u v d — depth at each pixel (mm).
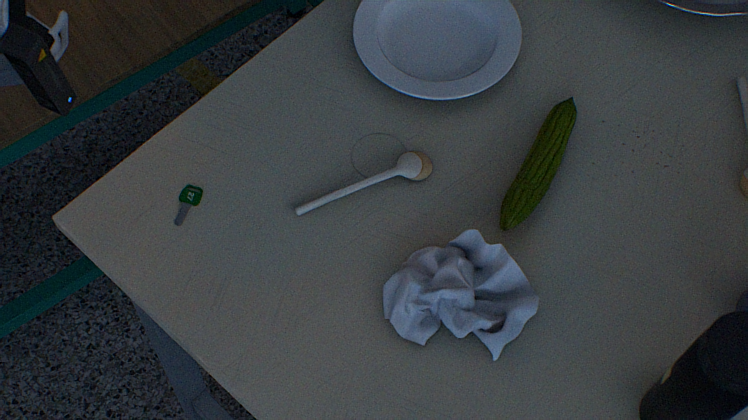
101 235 966
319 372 904
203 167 999
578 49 1059
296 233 966
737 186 986
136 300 945
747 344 724
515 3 1087
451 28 1064
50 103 877
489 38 1054
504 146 1008
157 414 1666
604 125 1018
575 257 953
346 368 906
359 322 925
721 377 720
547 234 964
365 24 1047
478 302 923
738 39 1064
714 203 978
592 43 1063
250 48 1993
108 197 985
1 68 836
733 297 934
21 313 1596
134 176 995
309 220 972
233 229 968
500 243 960
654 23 1074
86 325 1737
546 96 1034
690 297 934
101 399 1678
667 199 980
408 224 970
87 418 1664
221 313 930
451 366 906
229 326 924
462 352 912
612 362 907
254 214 975
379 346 915
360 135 1014
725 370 716
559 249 957
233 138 1014
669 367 822
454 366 906
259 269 950
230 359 910
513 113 1025
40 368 1703
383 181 991
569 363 907
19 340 1725
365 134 1015
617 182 989
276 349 914
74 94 902
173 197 984
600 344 915
